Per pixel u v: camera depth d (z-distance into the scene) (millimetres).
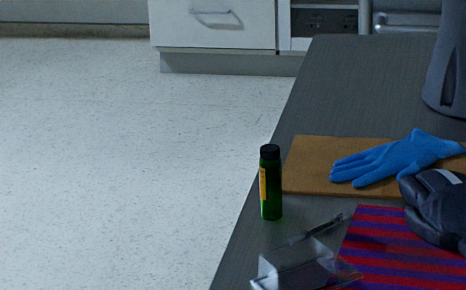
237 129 4461
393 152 1832
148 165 4195
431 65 2059
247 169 4124
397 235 1612
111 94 4870
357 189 1750
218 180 4052
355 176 1778
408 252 1567
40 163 4257
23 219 3847
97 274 3489
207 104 4714
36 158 4300
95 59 5290
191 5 4866
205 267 3498
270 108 4642
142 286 3412
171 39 4940
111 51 5382
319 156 1866
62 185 4075
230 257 1586
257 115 4581
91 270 3513
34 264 3563
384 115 2021
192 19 4887
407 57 2288
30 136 4496
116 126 4547
